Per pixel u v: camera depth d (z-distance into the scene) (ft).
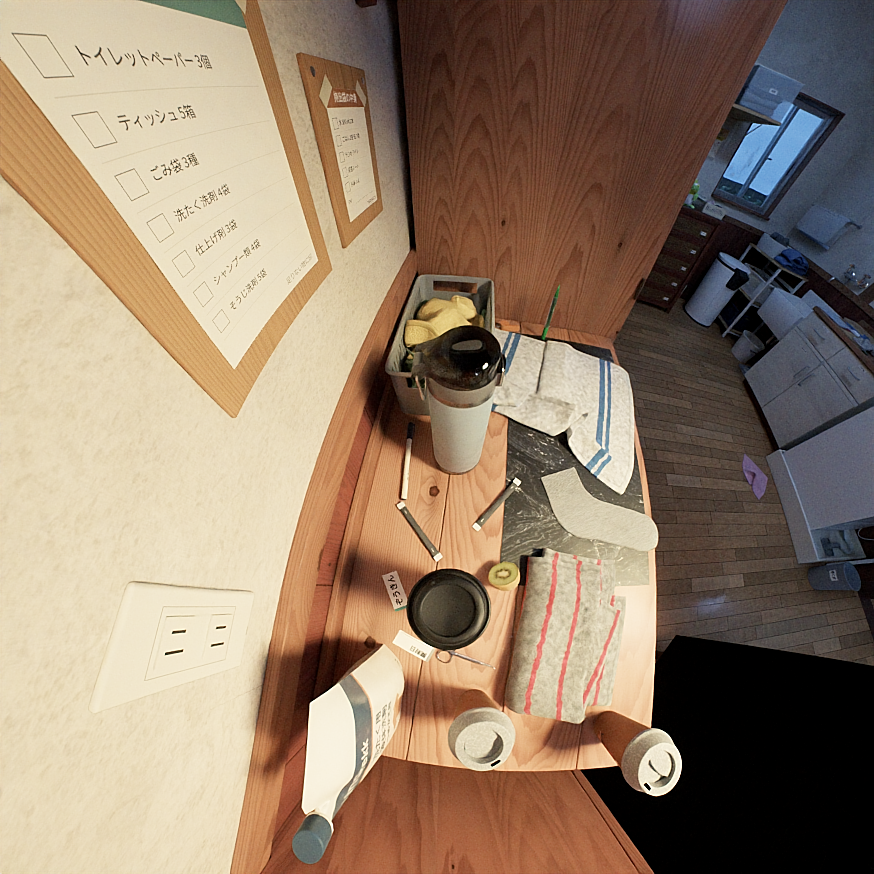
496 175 1.231
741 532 3.610
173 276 0.313
